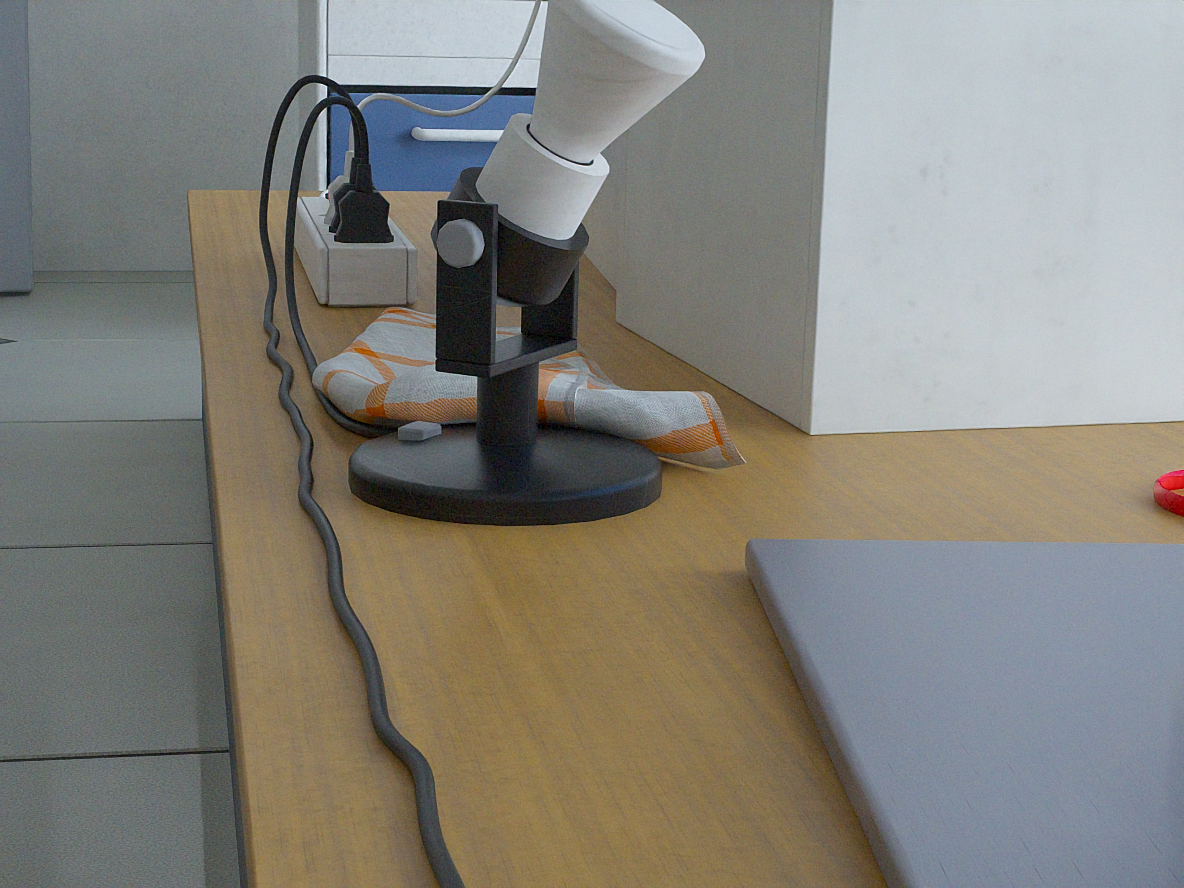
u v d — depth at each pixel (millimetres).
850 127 912
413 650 634
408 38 2188
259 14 2658
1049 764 525
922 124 921
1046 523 802
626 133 1185
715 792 533
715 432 858
